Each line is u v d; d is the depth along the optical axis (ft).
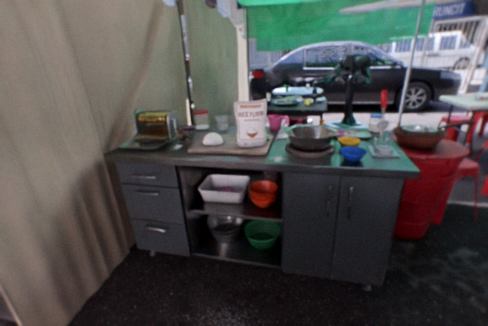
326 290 4.899
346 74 8.327
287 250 4.713
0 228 3.399
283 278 5.216
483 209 7.092
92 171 4.833
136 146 5.160
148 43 6.529
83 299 4.750
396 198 3.837
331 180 3.983
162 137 5.207
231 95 12.607
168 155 4.593
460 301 4.593
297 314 4.473
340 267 4.566
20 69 3.548
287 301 4.720
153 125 5.653
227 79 11.994
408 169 3.573
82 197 4.620
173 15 7.360
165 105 7.256
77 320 4.584
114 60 5.347
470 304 4.540
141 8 6.104
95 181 4.913
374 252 4.280
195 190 5.429
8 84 3.444
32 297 3.844
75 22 4.444
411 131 5.421
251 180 6.254
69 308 4.440
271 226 6.196
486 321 4.271
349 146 4.118
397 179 3.726
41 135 3.853
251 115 4.409
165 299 4.883
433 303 4.566
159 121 5.340
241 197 5.210
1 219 3.409
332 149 4.294
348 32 24.711
